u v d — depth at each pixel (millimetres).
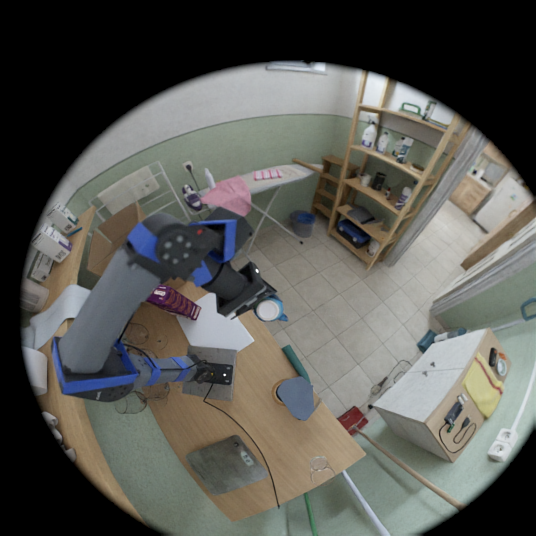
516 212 953
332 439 473
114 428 294
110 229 470
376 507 396
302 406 474
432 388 624
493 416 402
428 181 748
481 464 274
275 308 351
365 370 1385
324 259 1827
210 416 496
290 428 490
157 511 194
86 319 116
